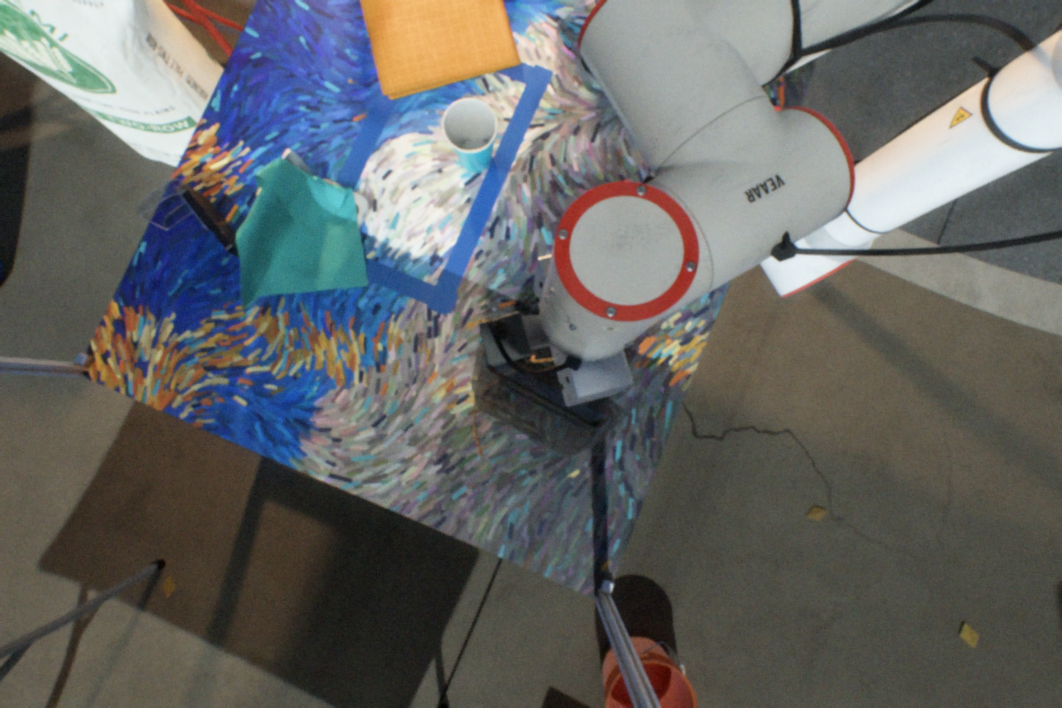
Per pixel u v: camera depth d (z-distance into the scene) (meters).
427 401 0.968
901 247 1.828
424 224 0.996
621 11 0.332
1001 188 1.843
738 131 0.319
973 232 1.831
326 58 1.024
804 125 0.325
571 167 1.005
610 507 0.951
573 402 0.482
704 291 0.336
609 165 1.005
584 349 0.384
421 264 0.990
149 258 0.993
